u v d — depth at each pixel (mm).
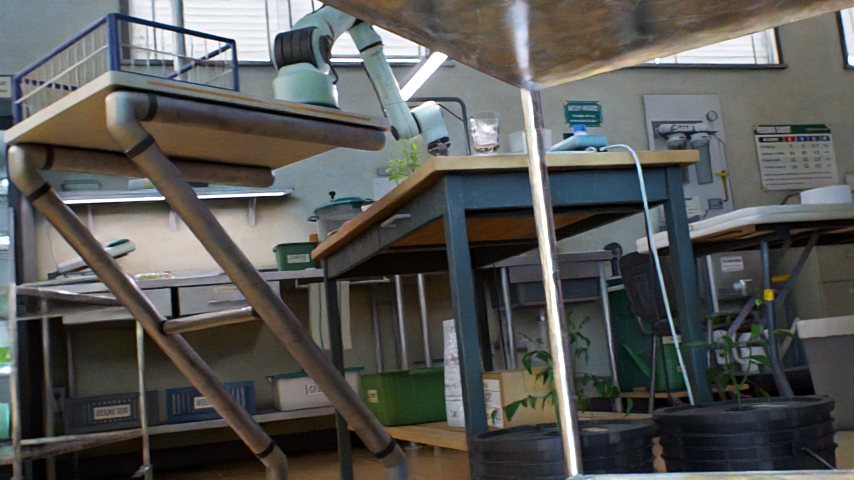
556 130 5628
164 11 5089
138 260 4769
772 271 2927
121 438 3408
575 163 1863
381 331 5090
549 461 1394
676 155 1938
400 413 2509
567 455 1106
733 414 1524
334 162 5173
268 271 4444
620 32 999
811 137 6190
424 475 3326
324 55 2154
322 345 4300
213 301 4205
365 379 2722
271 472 2232
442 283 5243
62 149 1973
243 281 1751
